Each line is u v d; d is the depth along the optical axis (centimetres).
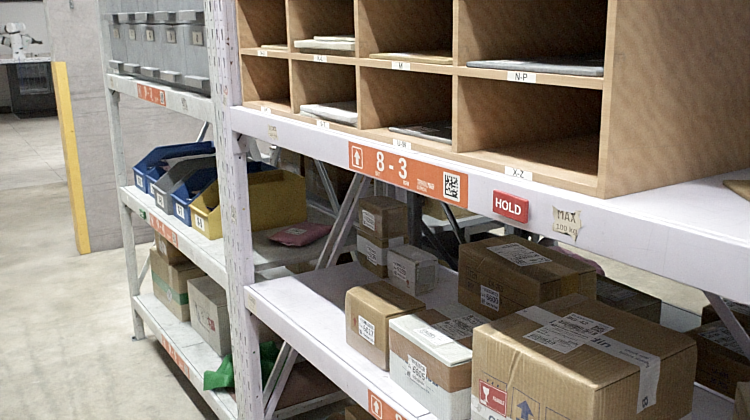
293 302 170.5
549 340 104.0
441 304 167.4
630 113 80.0
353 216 198.0
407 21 124.7
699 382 141.4
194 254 214.0
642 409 98.4
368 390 131.8
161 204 252.3
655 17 78.9
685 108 85.0
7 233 464.7
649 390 99.0
